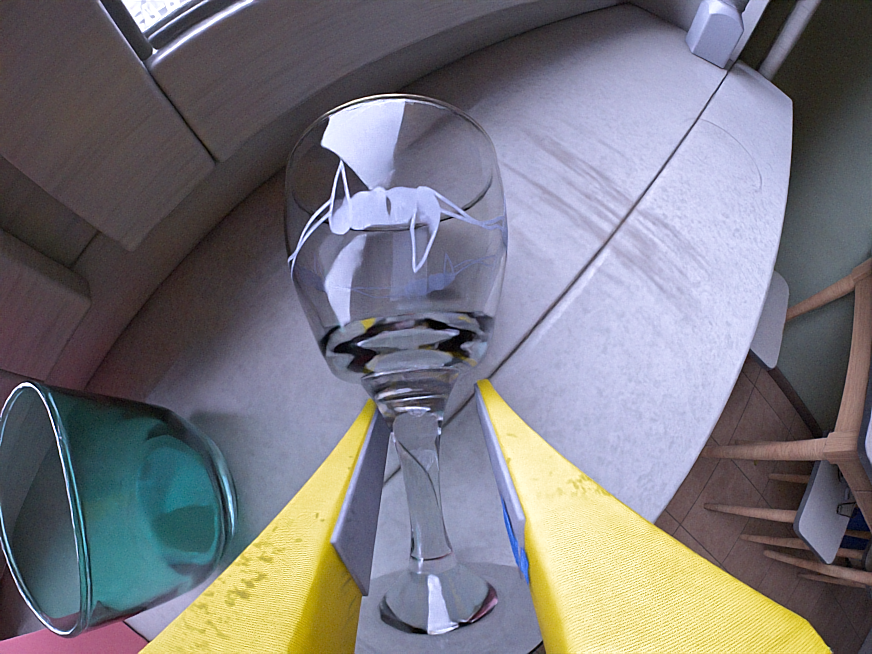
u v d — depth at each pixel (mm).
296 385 130
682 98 182
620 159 159
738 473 854
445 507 112
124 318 140
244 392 130
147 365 138
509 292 137
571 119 171
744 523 784
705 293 131
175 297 149
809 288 624
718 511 822
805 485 770
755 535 694
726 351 121
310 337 136
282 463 120
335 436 123
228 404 129
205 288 149
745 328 124
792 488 782
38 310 75
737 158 161
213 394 131
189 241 151
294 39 97
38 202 67
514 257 142
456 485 115
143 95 69
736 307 127
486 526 109
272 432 124
